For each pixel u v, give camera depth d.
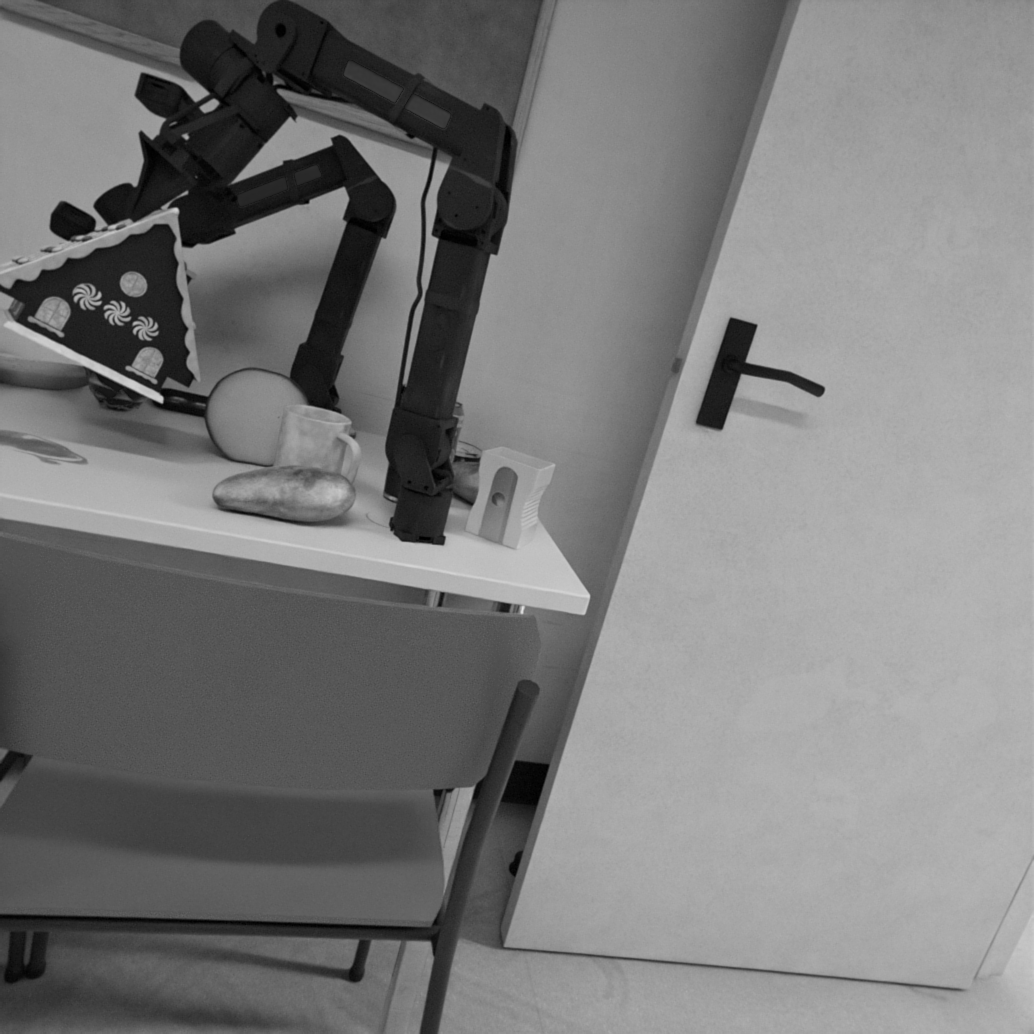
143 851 0.761
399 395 0.876
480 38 1.248
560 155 1.335
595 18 1.285
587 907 1.320
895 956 1.467
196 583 0.527
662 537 1.145
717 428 1.105
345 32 1.210
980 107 1.040
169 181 0.810
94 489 0.792
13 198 1.202
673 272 1.433
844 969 1.456
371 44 1.221
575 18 1.279
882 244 1.071
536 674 1.626
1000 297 1.122
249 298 1.306
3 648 0.545
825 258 1.064
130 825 0.788
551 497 1.516
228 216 0.903
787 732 1.282
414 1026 1.147
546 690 1.642
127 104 1.195
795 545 1.184
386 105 0.802
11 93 1.164
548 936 1.324
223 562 1.428
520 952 1.325
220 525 0.787
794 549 1.186
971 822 1.402
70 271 0.774
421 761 0.651
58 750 0.589
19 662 0.550
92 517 0.743
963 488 1.202
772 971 1.439
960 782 1.371
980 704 1.329
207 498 0.852
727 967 1.418
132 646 0.547
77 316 0.787
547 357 1.433
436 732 0.638
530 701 0.601
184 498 0.834
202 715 0.581
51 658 0.549
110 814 0.794
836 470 1.159
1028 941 1.732
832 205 1.045
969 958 1.499
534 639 0.620
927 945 1.472
